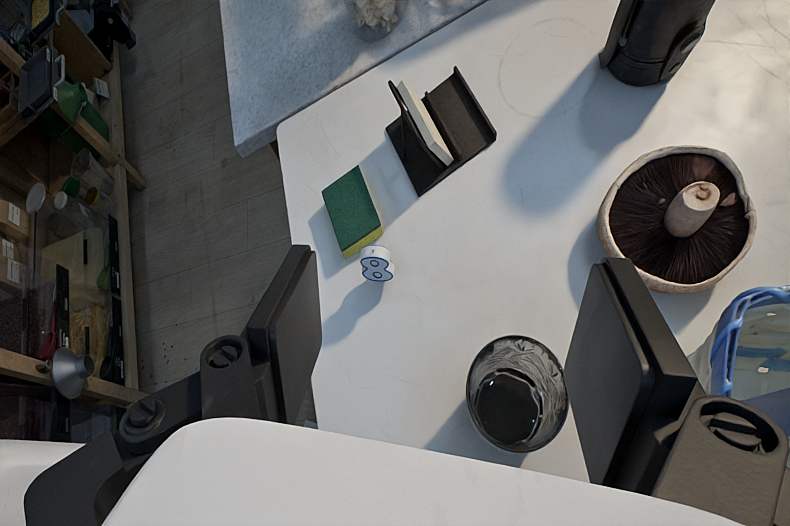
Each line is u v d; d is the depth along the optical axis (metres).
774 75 0.393
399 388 0.471
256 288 1.586
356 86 0.581
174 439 0.069
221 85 1.896
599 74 0.456
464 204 0.486
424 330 0.474
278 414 0.110
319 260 0.547
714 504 0.058
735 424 0.067
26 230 1.536
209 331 1.632
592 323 0.100
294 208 0.580
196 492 0.060
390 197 0.525
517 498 0.053
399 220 0.514
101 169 1.842
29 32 1.399
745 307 0.269
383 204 0.527
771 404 0.214
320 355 0.518
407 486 0.056
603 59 0.441
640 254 0.384
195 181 1.834
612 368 0.087
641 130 0.428
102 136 1.830
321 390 0.508
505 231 0.461
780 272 0.362
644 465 0.076
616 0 0.465
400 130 0.535
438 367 0.459
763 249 0.370
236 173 1.748
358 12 0.568
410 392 0.465
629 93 0.440
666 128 0.419
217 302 1.646
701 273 0.363
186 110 1.955
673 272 0.371
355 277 0.521
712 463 0.062
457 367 0.451
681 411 0.074
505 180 0.472
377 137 0.551
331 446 0.064
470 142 0.494
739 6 0.416
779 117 0.385
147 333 1.760
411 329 0.480
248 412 0.082
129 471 0.088
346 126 0.574
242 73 0.676
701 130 0.407
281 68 0.645
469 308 0.459
